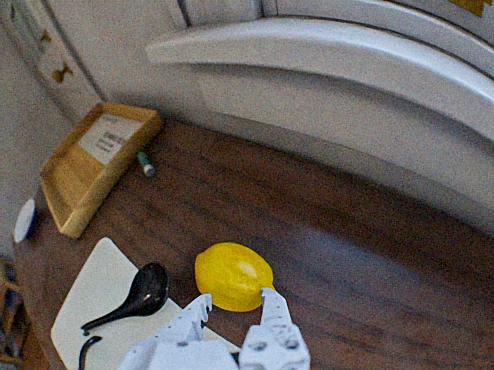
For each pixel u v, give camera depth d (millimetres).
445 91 65
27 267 221
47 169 337
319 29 100
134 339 148
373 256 154
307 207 197
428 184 172
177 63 168
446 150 116
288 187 214
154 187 254
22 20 321
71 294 183
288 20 120
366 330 120
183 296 171
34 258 230
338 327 129
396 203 174
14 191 870
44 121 983
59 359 127
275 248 182
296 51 106
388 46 79
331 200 195
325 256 167
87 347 126
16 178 872
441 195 167
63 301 179
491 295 75
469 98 55
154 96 346
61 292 187
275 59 119
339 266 158
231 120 293
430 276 124
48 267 214
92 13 206
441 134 111
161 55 166
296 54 108
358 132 170
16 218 906
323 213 190
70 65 388
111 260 203
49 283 197
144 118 338
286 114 205
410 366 83
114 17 203
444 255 128
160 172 266
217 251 142
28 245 251
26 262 228
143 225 224
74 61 354
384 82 89
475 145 89
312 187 208
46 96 928
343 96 150
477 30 50
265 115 224
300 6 116
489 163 85
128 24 209
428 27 70
